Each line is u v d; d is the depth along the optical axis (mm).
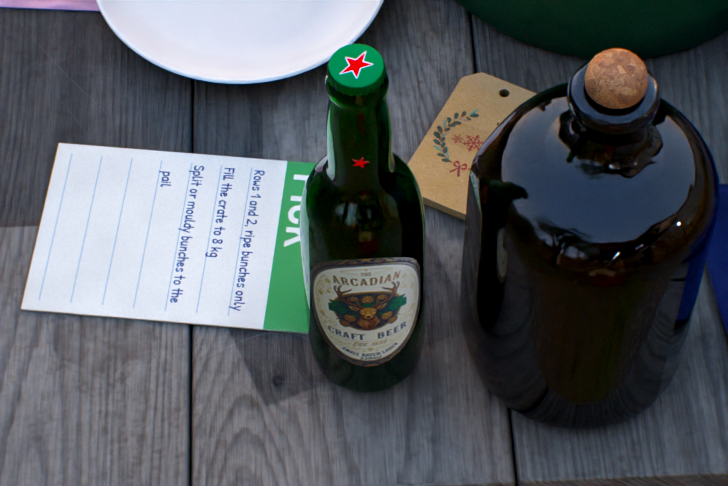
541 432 971
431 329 1005
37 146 1071
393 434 971
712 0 1060
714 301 1015
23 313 1010
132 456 963
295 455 964
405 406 980
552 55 1108
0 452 965
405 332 941
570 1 1050
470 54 1109
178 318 1007
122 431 971
